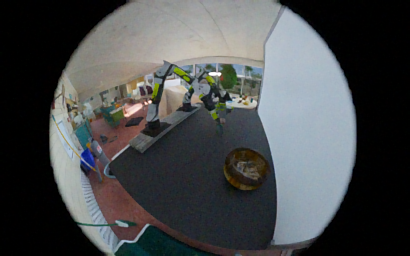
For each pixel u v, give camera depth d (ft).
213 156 1.570
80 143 3.578
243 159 1.440
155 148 1.713
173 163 1.429
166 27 3.107
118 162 1.305
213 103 1.718
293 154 0.815
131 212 2.273
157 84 1.438
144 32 2.893
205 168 1.362
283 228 0.354
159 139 1.965
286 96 1.139
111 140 6.372
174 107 8.082
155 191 0.997
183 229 0.633
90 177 2.717
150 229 1.616
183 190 1.055
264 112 2.580
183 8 1.390
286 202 0.588
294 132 0.877
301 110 0.720
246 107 6.062
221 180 1.183
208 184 1.137
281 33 0.557
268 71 2.103
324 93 0.253
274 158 1.365
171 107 8.140
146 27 2.376
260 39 3.679
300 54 0.407
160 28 3.047
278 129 1.436
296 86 0.774
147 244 1.078
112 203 2.221
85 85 5.731
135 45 4.300
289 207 0.491
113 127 8.744
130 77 18.486
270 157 1.473
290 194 0.593
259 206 0.796
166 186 1.082
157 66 14.499
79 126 3.341
